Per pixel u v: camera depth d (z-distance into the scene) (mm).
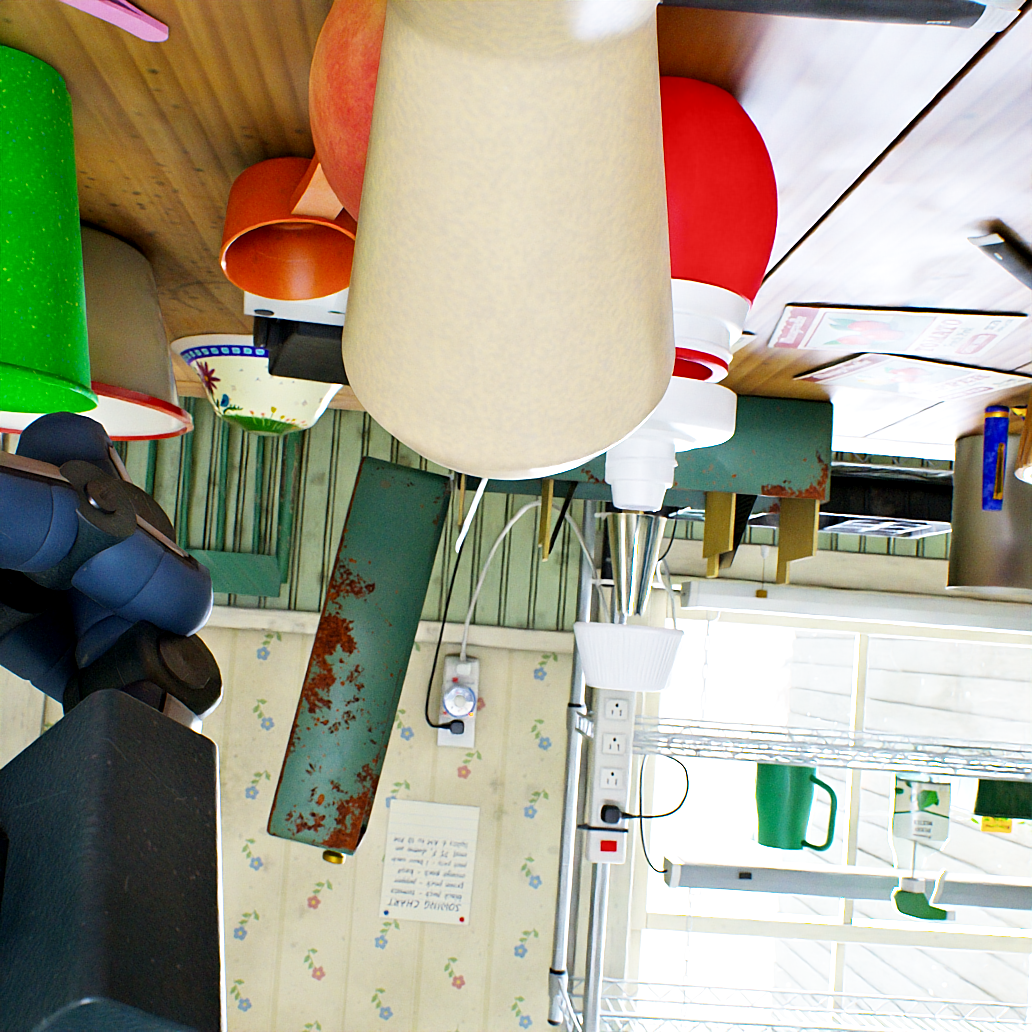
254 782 2378
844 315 622
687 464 833
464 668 2337
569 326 239
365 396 266
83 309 414
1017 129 401
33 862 104
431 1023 2374
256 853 2372
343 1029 2365
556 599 2414
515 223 223
